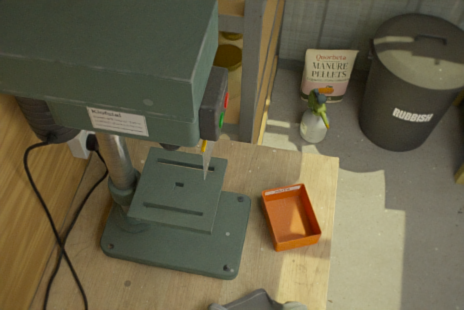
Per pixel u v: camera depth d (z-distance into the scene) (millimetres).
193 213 932
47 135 795
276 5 1562
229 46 1277
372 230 2082
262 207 1130
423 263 1998
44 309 998
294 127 2386
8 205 863
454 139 2348
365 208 2141
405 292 1930
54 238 1080
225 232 1075
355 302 1909
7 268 892
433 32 1980
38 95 663
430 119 2071
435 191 2187
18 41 616
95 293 1025
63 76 617
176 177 964
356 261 2004
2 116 800
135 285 1036
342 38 2405
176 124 689
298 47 2511
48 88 644
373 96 2132
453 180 2219
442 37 1911
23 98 727
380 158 2286
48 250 1058
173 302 1016
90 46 610
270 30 1494
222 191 1132
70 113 719
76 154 1098
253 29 1015
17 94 669
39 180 967
